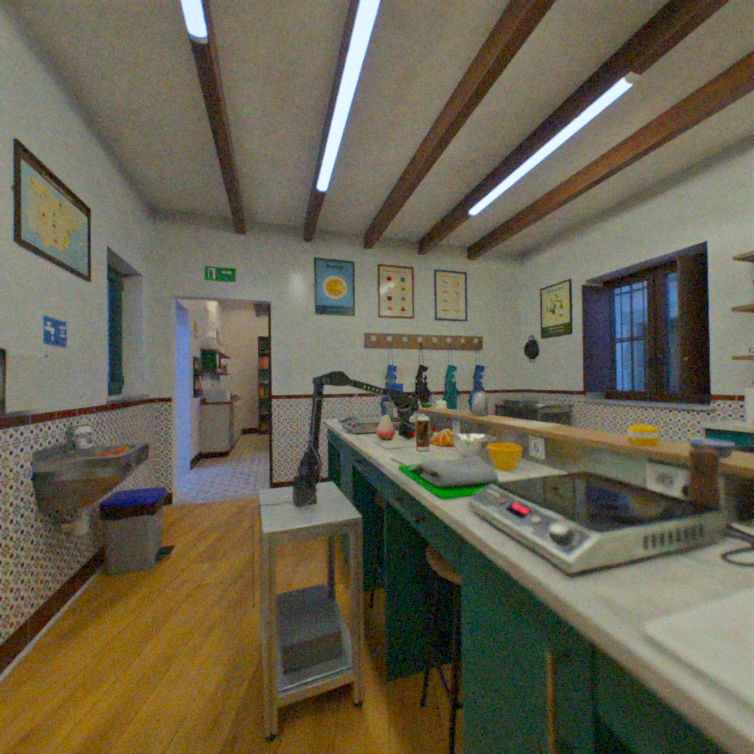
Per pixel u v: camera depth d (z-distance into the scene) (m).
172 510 3.231
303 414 3.737
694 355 2.748
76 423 1.968
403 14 1.591
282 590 1.968
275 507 1.366
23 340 1.564
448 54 1.790
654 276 3.282
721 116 2.240
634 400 3.475
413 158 2.590
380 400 4.013
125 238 2.675
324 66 1.849
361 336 3.958
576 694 0.509
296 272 3.739
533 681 0.593
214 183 2.919
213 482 4.125
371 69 1.870
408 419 1.771
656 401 3.276
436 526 0.940
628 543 0.563
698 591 0.499
